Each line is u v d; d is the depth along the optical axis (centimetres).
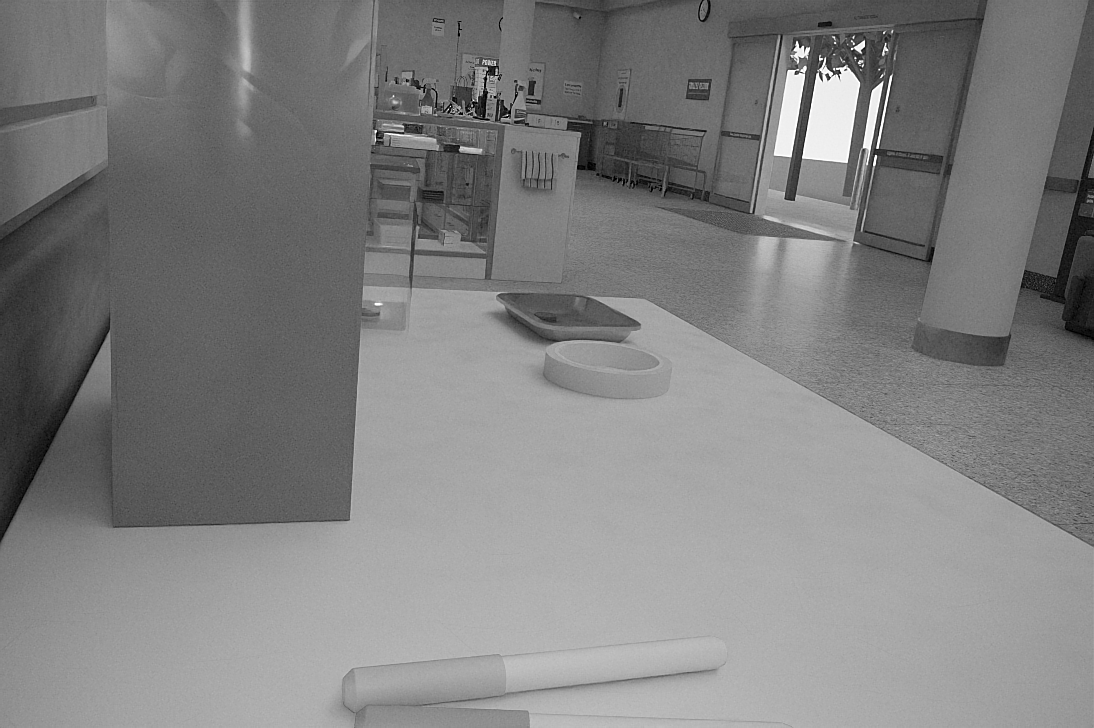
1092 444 384.5
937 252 515.7
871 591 41.7
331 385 41.2
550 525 44.8
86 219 62.7
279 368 40.7
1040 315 696.1
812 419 66.3
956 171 502.5
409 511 44.7
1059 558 47.4
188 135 37.0
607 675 32.3
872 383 443.8
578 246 790.7
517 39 1409.8
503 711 28.6
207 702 29.6
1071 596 43.4
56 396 52.0
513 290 572.1
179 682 30.4
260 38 37.0
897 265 898.6
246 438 41.1
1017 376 491.0
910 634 38.4
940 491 55.0
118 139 35.9
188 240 38.0
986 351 505.0
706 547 44.3
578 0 1794.5
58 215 60.7
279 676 31.2
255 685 30.6
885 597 41.3
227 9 36.4
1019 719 33.4
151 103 36.1
